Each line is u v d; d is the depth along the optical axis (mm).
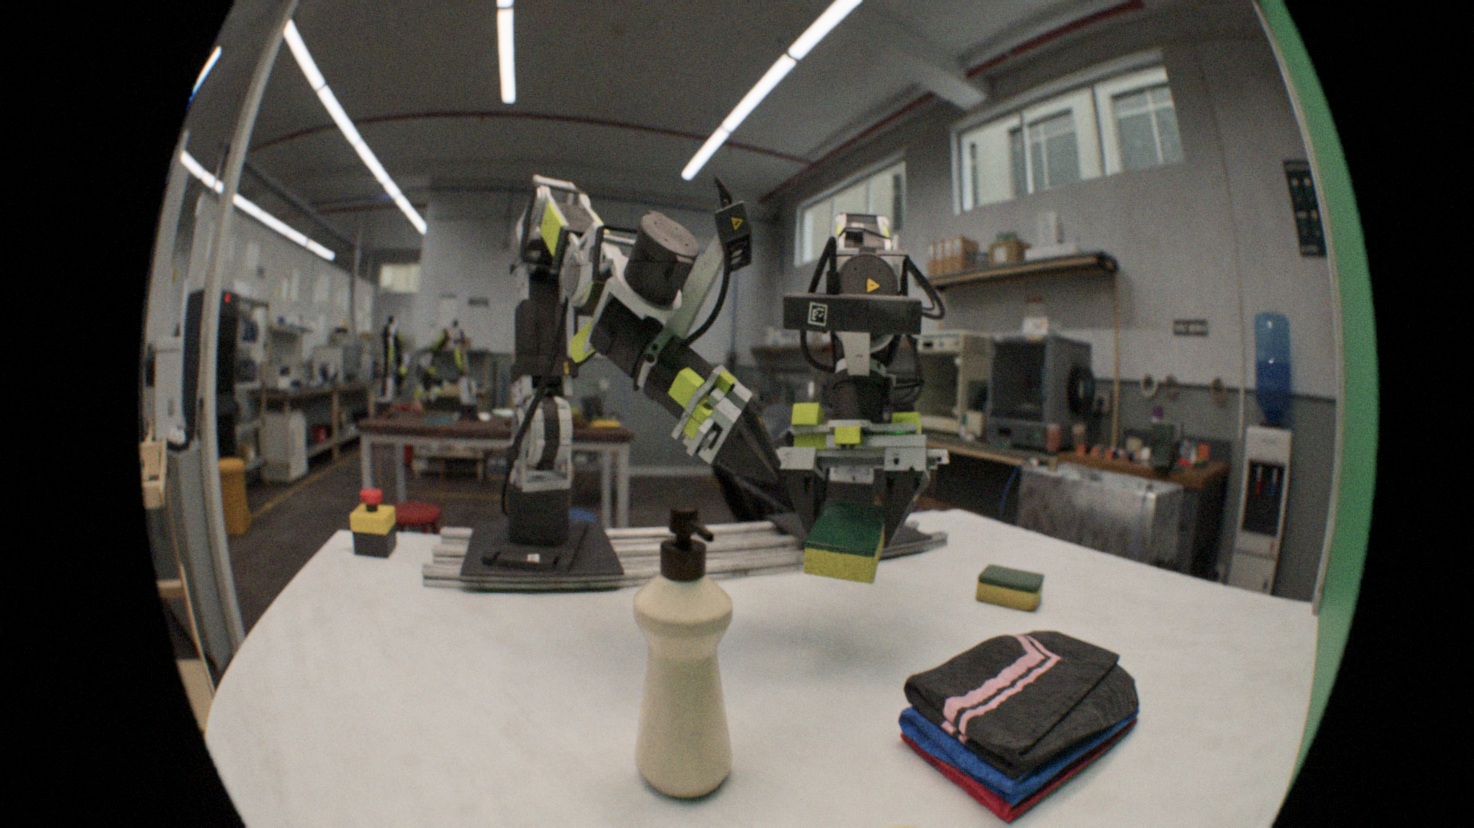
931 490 3710
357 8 1809
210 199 1463
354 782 205
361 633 399
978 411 2857
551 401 688
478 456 4697
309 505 2876
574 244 562
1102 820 229
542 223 629
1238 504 1531
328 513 2861
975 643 548
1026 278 2900
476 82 3301
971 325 3457
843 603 677
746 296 6361
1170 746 269
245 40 871
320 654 325
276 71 1745
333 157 3775
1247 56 1051
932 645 552
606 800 296
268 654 262
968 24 2579
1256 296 1417
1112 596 626
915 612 645
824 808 307
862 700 448
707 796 316
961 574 780
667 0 2663
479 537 702
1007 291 3136
